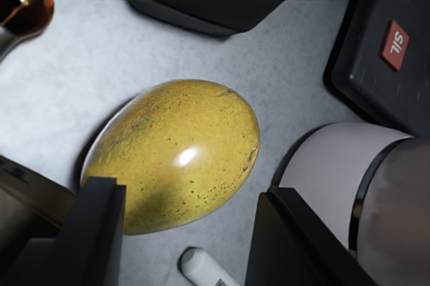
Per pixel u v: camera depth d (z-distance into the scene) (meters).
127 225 0.138
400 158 0.190
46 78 0.161
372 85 0.252
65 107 0.165
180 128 0.139
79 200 0.061
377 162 0.198
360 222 0.184
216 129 0.144
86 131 0.170
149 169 0.133
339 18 0.272
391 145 0.207
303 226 0.064
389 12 0.264
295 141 0.246
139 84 0.185
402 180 0.178
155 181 0.134
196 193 0.141
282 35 0.240
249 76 0.224
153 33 0.190
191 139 0.139
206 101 0.148
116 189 0.070
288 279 0.062
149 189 0.133
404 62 0.274
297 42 0.248
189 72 0.201
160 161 0.134
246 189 0.222
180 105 0.144
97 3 0.174
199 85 0.155
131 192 0.133
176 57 0.197
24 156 0.156
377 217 0.178
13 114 0.154
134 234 0.143
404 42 0.267
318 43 0.259
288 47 0.243
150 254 0.187
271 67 0.234
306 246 0.060
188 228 0.200
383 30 0.260
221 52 0.213
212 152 0.142
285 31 0.242
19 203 0.083
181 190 0.137
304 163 0.220
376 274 0.175
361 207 0.187
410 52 0.279
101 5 0.175
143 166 0.133
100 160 0.136
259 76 0.229
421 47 0.287
